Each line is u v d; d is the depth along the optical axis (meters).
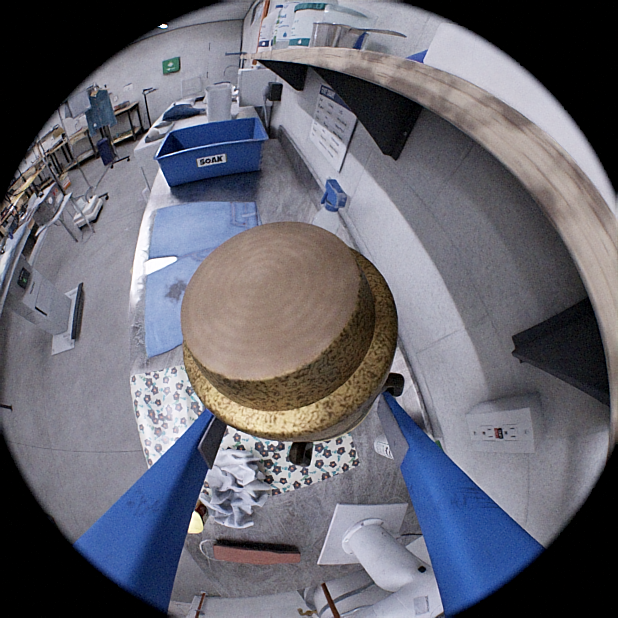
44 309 0.763
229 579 0.225
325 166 0.572
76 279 1.231
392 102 0.205
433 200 0.278
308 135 0.605
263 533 0.314
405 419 0.077
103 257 1.375
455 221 0.253
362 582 0.419
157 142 0.675
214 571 0.230
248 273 0.054
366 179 0.419
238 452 0.366
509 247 0.183
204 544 0.267
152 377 0.403
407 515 0.369
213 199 0.640
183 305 0.052
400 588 0.123
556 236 0.114
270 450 0.399
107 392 1.020
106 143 1.581
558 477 0.092
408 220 0.347
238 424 0.050
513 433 0.166
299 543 0.314
